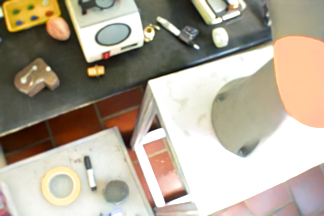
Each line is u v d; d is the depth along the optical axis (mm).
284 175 860
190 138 852
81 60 908
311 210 1700
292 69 481
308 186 1743
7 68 866
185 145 844
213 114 869
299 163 878
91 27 826
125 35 866
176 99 882
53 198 896
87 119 1673
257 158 844
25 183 918
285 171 864
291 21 445
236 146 828
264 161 864
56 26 871
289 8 435
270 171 857
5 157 1543
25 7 931
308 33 437
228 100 819
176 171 1661
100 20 825
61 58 900
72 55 909
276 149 824
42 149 1587
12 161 1543
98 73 875
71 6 839
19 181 917
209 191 815
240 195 823
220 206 807
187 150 841
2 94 840
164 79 895
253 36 1027
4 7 898
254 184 839
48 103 853
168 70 940
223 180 830
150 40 960
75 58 907
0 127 812
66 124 1647
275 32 485
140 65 931
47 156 955
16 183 914
